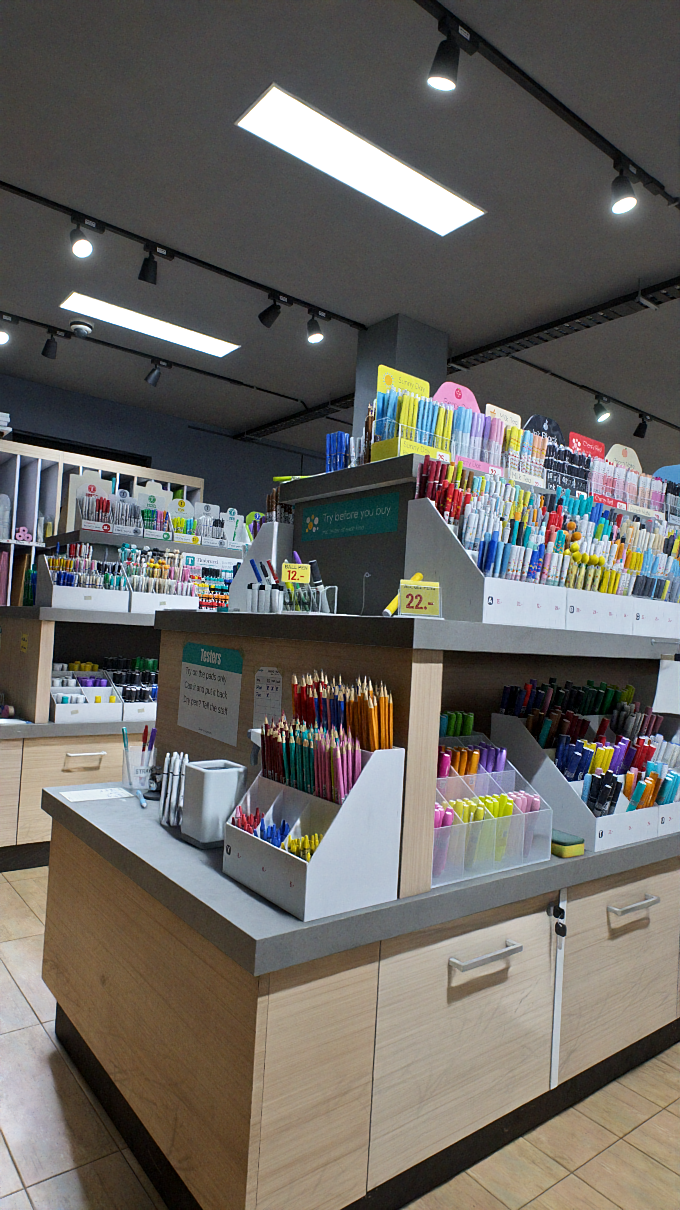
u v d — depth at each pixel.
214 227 3.692
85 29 2.495
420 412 1.581
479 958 1.246
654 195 3.185
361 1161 1.127
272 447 7.793
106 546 3.221
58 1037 1.696
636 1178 1.355
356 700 1.168
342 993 1.099
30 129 3.027
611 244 3.637
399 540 1.548
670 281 3.825
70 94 2.810
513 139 2.919
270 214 3.547
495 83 2.631
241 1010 1.037
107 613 2.944
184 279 4.270
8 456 5.703
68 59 2.634
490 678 2.005
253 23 2.430
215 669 1.684
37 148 3.148
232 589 2.022
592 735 1.778
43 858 2.848
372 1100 1.140
